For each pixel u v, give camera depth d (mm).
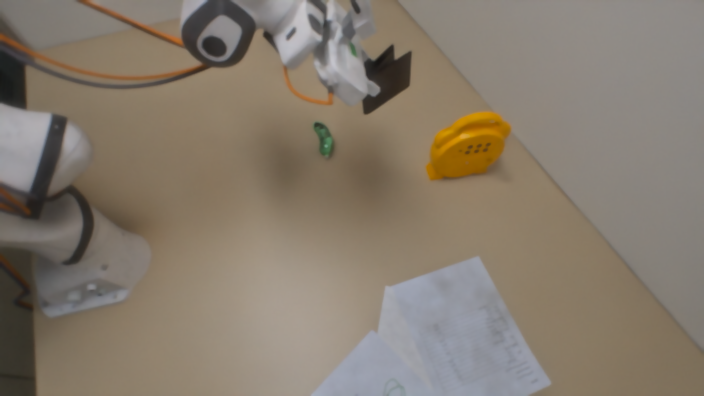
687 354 748
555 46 812
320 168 952
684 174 664
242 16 484
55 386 684
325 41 567
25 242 556
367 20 509
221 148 975
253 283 794
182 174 930
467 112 1069
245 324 750
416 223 880
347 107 1064
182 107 1044
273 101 1067
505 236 870
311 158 968
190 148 972
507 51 944
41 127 510
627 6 652
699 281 707
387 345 737
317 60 510
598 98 763
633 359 740
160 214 871
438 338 746
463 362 726
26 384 1124
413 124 1039
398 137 1013
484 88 1075
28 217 522
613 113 745
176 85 1087
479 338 749
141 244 802
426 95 1099
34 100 1040
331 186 926
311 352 727
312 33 478
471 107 1080
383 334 748
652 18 623
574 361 734
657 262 772
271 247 837
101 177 918
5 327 1121
